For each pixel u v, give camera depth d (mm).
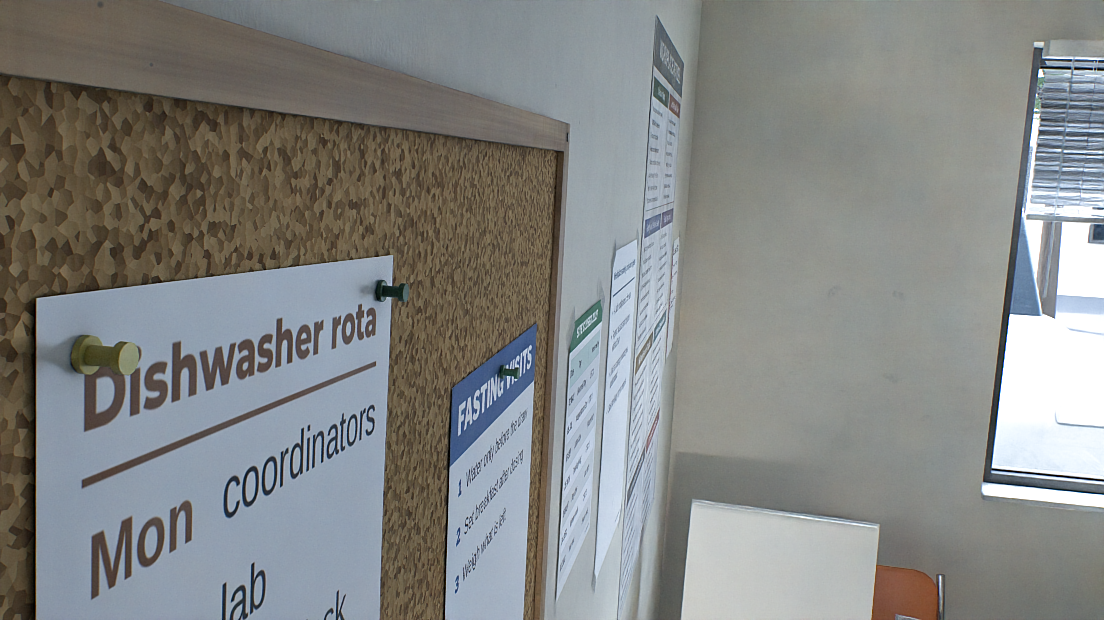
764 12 2626
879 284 2662
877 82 2595
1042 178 2518
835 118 2627
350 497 393
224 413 290
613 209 1190
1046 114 2501
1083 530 2646
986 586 2713
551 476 824
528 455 741
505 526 682
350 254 376
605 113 1064
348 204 370
